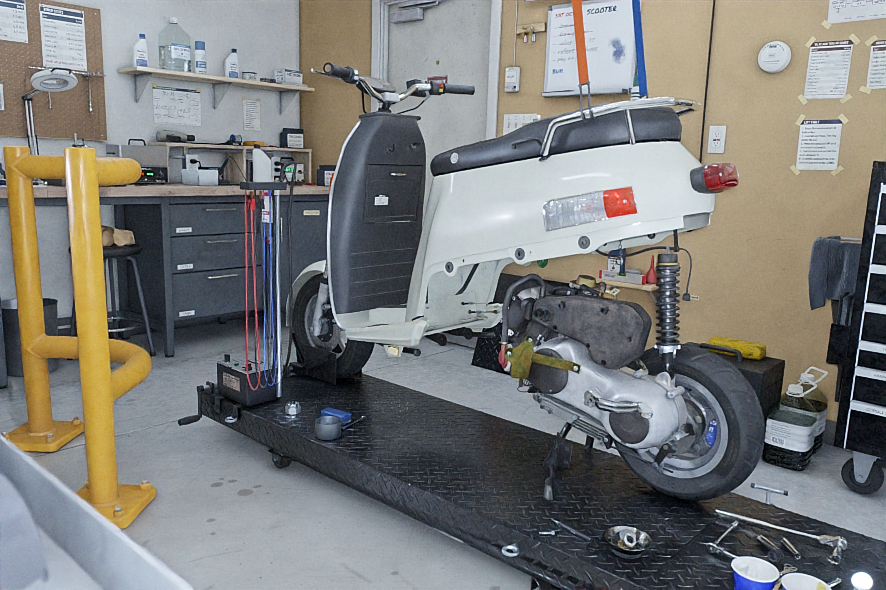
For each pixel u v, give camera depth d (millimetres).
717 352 2906
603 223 1793
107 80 3931
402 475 2028
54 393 3185
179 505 2203
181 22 4192
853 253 2452
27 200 2480
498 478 2028
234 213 3996
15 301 3543
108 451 2101
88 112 3859
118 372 2195
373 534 2069
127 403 3087
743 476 1794
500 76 3745
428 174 4236
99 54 3858
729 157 3009
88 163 1941
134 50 3890
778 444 2626
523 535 1723
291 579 1834
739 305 3052
